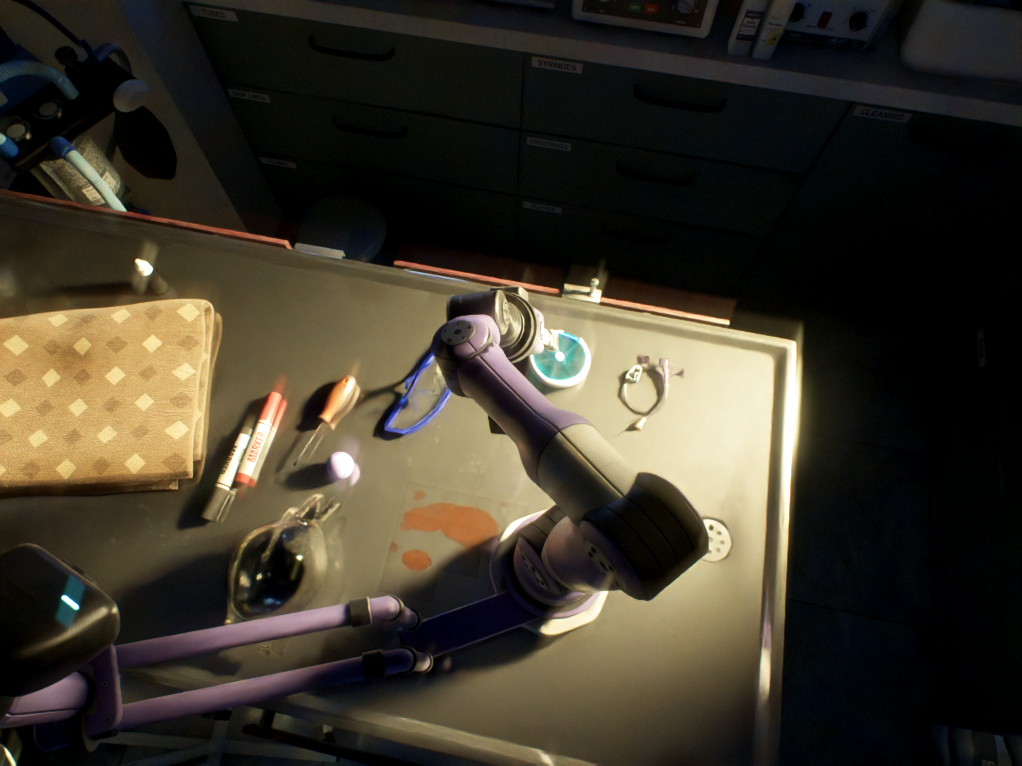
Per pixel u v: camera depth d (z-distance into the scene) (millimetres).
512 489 863
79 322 910
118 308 925
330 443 888
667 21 1258
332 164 1828
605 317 953
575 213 1797
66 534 841
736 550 832
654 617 800
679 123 1447
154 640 498
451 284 972
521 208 1826
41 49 1412
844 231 1643
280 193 2001
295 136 1751
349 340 948
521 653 784
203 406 904
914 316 1895
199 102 1569
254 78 1591
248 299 974
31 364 898
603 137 1529
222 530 843
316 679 501
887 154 1406
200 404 904
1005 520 1499
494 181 1747
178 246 1011
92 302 973
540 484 430
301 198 2001
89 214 1023
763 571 820
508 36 1316
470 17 1318
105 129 1619
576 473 406
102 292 980
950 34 1162
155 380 898
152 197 1856
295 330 954
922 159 1399
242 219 1873
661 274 2066
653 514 374
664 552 369
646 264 1939
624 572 372
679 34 1276
